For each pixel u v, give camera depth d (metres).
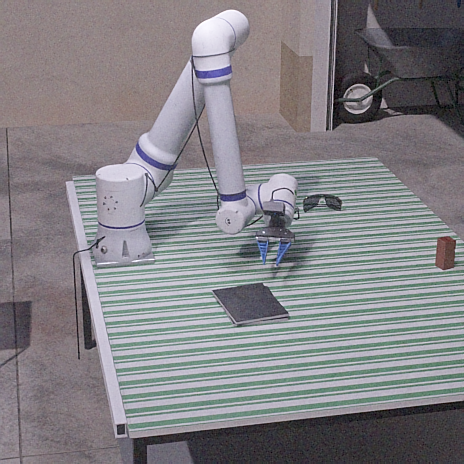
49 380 4.389
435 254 3.660
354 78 7.579
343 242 3.751
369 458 3.506
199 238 3.775
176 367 2.941
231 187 3.416
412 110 8.062
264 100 7.914
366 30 7.798
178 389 2.834
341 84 7.581
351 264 3.579
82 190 4.210
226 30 3.292
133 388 2.837
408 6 7.867
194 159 6.978
